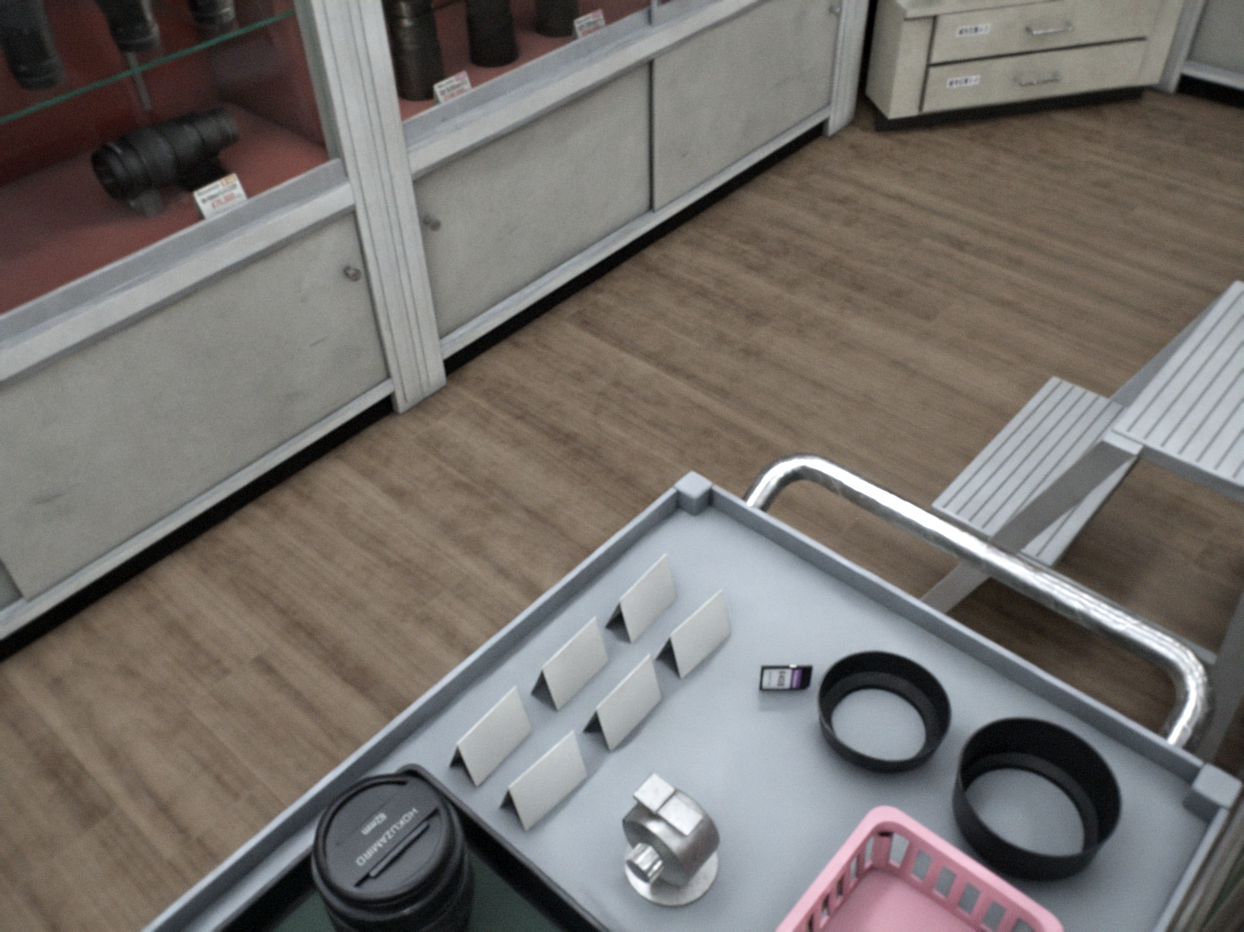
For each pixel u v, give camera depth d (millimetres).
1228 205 2583
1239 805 1384
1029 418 1678
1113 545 1819
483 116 1935
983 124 2915
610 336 2280
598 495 1940
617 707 662
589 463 2001
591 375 2187
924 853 614
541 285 2271
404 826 518
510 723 663
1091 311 2294
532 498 1939
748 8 2382
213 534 1898
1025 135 2864
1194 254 2438
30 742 1602
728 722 680
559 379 2181
